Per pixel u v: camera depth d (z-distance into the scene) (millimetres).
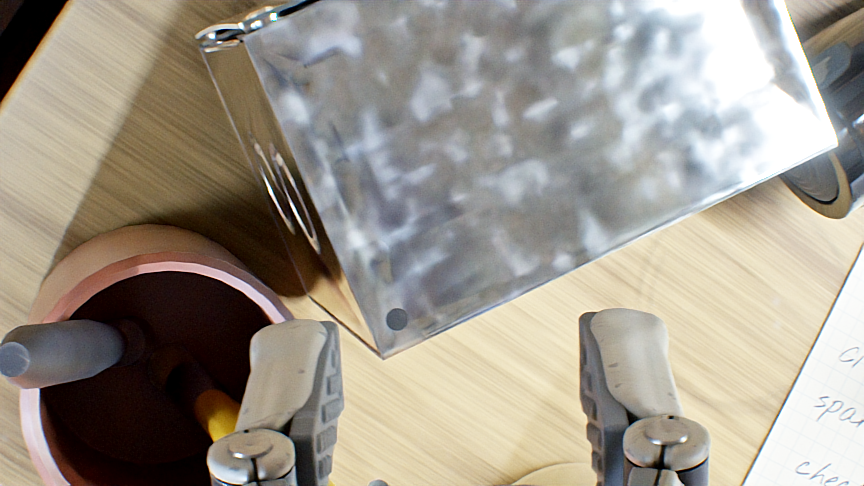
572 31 377
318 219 376
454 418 489
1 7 673
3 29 824
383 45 369
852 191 465
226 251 448
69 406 463
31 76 460
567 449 496
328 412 271
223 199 472
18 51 1236
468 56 373
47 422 422
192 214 471
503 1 373
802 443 509
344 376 482
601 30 378
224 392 432
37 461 390
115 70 464
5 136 460
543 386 494
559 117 378
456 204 375
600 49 378
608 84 379
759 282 503
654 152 382
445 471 490
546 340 493
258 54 364
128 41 464
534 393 493
